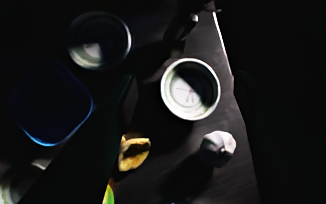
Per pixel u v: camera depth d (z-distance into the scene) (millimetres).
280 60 1518
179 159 378
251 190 401
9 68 333
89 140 71
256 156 1382
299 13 1626
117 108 91
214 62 416
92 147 68
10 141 320
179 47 351
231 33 1451
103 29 368
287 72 1519
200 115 375
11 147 319
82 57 352
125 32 363
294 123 73
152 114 378
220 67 418
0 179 289
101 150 72
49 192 52
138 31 390
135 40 387
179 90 385
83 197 56
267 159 76
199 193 379
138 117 372
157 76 388
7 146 318
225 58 422
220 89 412
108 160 78
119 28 368
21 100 319
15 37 340
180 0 297
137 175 359
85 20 356
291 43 1563
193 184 378
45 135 324
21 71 337
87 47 359
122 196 349
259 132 85
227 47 1430
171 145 378
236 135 408
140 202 354
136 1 397
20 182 308
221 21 1446
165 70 369
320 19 1315
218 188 387
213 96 389
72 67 357
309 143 63
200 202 377
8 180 300
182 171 377
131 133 366
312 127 1516
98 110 88
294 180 55
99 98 361
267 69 1481
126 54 357
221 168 393
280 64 1513
